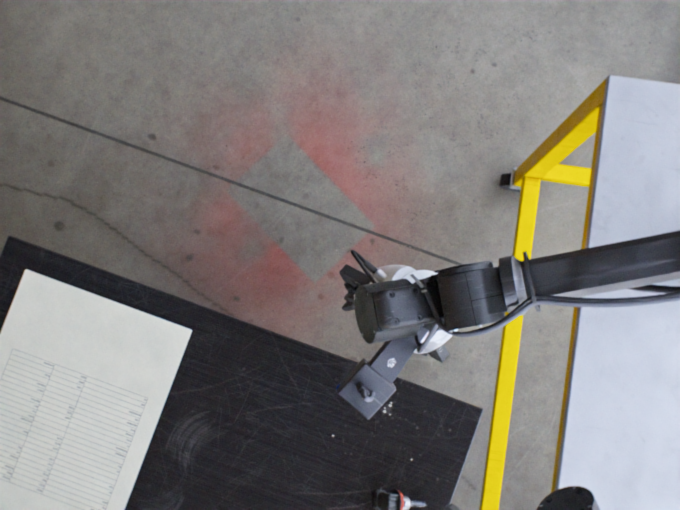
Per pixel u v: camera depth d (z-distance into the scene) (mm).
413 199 2205
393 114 2220
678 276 980
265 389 1319
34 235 2198
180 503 1308
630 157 1393
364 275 1223
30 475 1310
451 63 2229
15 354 1321
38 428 1314
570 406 1367
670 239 979
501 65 2228
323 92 2223
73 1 2237
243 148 2213
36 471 1310
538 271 1011
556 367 2178
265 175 2209
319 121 2218
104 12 2236
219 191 2206
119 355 1322
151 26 2233
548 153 1780
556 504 1073
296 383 1320
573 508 1057
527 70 2228
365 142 2215
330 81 2225
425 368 2178
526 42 2232
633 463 1362
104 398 1317
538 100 2223
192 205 2203
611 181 1391
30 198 2204
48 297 1327
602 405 1367
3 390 1318
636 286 992
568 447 1363
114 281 1329
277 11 2237
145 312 1326
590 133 1600
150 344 1323
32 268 1330
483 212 2204
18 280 1329
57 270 1330
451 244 2198
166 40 2231
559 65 2229
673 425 1366
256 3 2238
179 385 1319
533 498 2157
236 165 2210
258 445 1313
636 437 1364
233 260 2195
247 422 1316
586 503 1055
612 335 1375
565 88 2225
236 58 2228
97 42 2230
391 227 2201
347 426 1316
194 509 1307
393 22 2235
